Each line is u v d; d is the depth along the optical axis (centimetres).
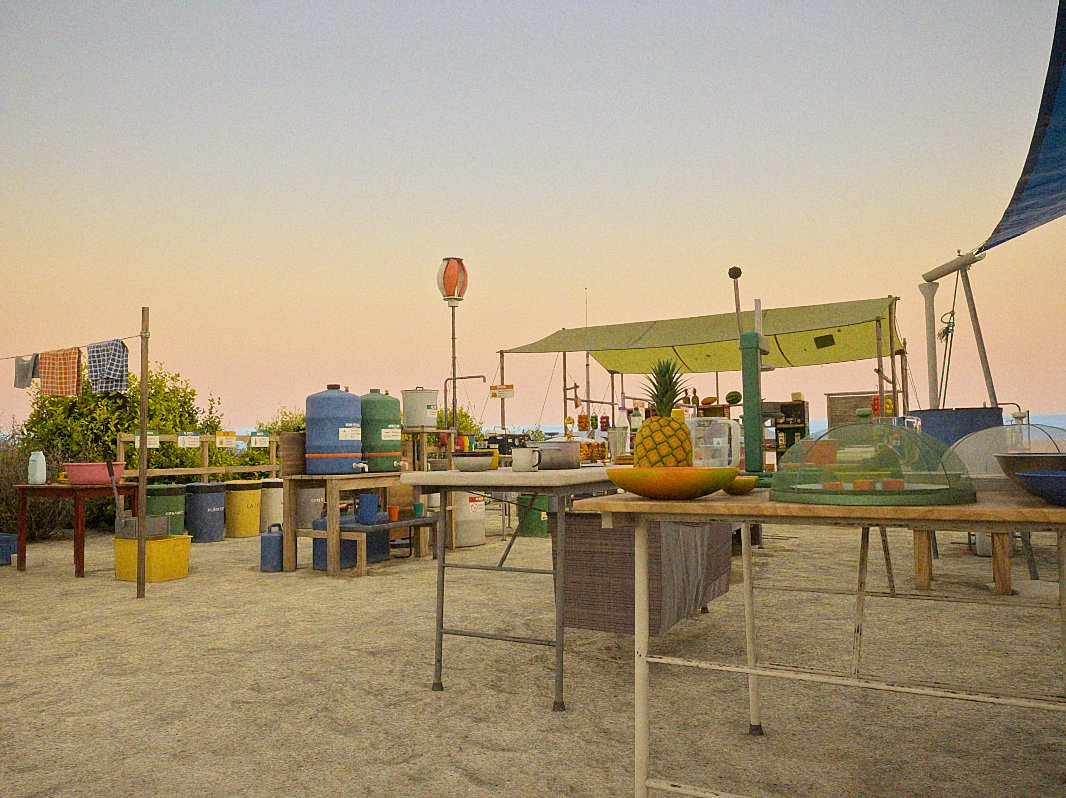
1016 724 224.9
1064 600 183.8
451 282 1098.7
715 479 133.5
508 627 359.0
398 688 269.7
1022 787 184.0
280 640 342.0
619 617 270.5
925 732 220.0
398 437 589.9
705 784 188.8
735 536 634.0
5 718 245.9
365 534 514.9
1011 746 208.8
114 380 470.9
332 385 552.8
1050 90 222.9
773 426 1090.7
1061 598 184.4
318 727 232.8
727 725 228.3
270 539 538.7
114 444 970.4
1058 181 316.7
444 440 682.3
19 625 382.3
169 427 925.1
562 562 248.1
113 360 467.3
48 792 191.0
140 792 190.0
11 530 743.0
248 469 821.8
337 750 214.5
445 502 272.6
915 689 124.2
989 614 367.9
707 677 276.0
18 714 249.5
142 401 453.5
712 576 320.6
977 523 122.1
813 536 690.5
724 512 126.4
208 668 299.2
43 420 983.3
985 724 225.3
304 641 339.4
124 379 466.7
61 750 218.2
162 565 507.6
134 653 324.0
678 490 135.1
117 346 468.7
